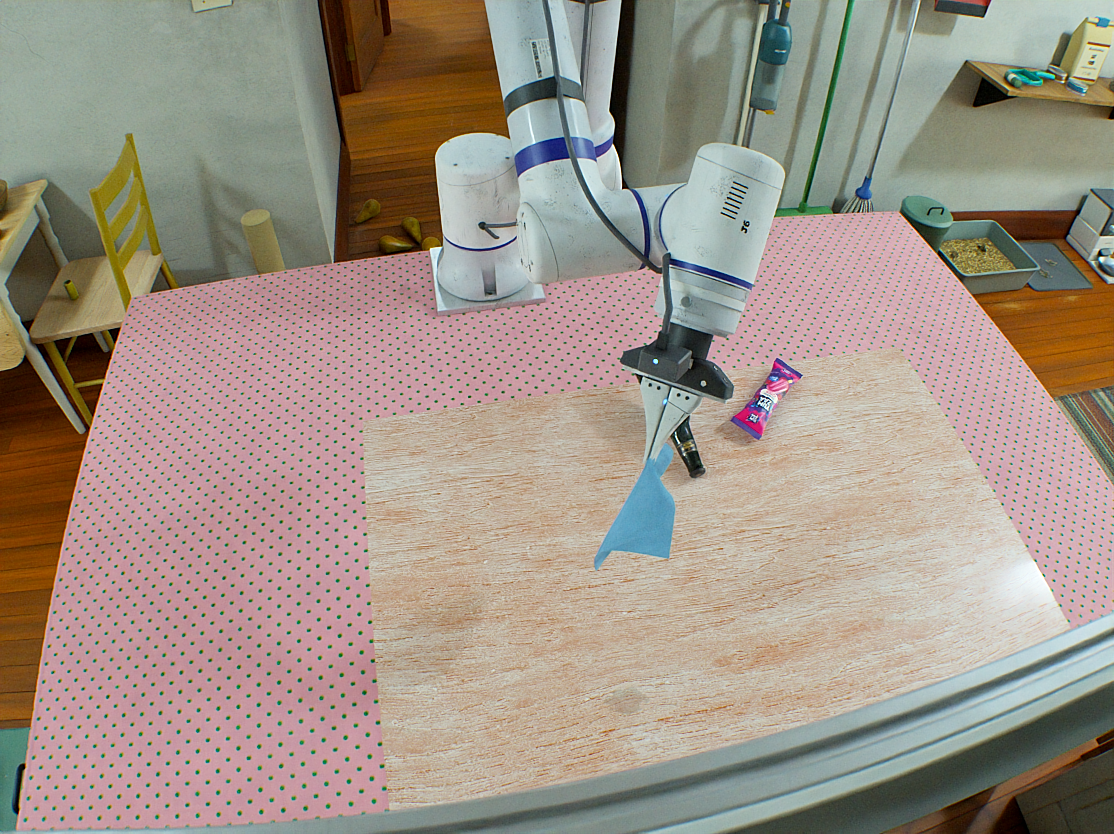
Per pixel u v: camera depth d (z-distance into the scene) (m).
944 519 1.094
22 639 1.692
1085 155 2.741
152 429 1.204
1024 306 2.724
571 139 0.775
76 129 1.880
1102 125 2.618
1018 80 2.132
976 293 2.753
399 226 2.976
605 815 0.193
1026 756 0.415
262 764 0.833
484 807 0.190
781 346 1.361
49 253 2.167
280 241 2.388
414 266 1.512
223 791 0.804
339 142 3.111
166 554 1.035
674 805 0.190
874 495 1.127
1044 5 2.143
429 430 1.210
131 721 0.854
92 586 0.989
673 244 0.747
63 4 1.593
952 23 2.178
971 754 0.219
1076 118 2.572
